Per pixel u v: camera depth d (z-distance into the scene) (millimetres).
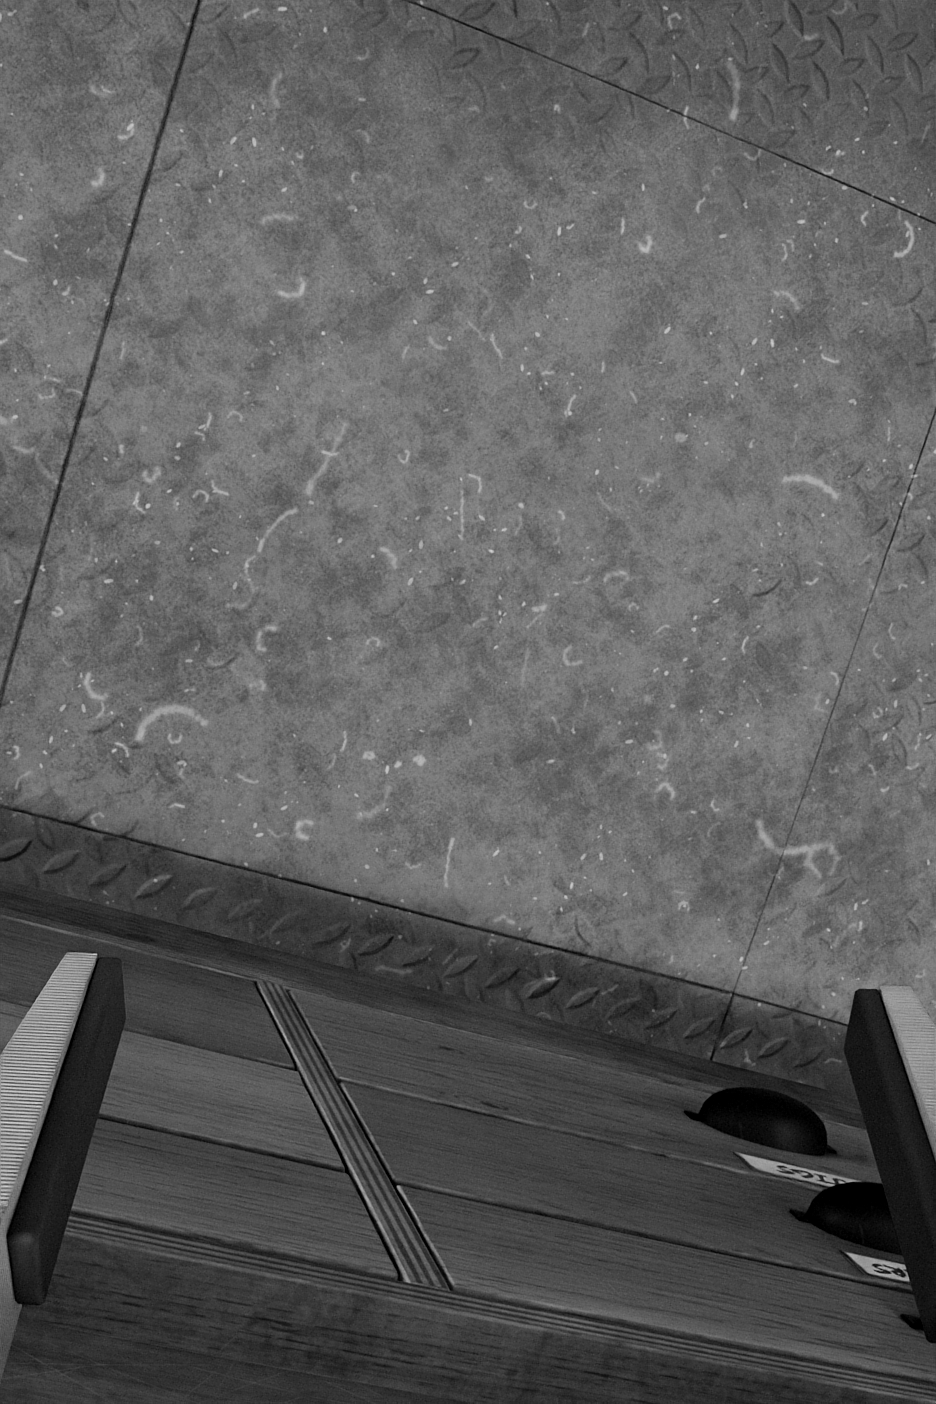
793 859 1327
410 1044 1014
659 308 1217
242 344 1158
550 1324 658
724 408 1243
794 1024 1356
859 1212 898
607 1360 663
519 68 1162
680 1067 1207
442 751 1246
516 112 1168
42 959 942
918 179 1242
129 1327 615
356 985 1143
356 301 1169
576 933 1298
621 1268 746
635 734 1277
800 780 1315
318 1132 800
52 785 1188
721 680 1284
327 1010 1031
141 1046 844
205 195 1133
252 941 1242
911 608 1308
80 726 1184
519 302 1194
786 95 1207
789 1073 1364
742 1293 763
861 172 1231
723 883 1318
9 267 1114
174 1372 410
